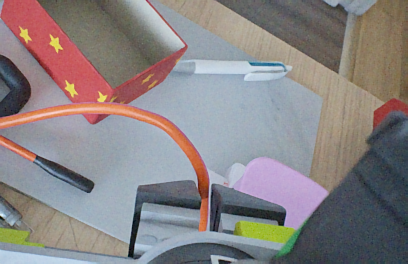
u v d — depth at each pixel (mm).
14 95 389
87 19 464
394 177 88
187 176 440
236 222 215
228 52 526
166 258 180
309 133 524
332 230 93
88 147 413
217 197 241
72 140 409
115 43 466
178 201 220
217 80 502
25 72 418
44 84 421
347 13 1970
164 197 219
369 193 90
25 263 186
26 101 396
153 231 206
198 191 246
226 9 558
